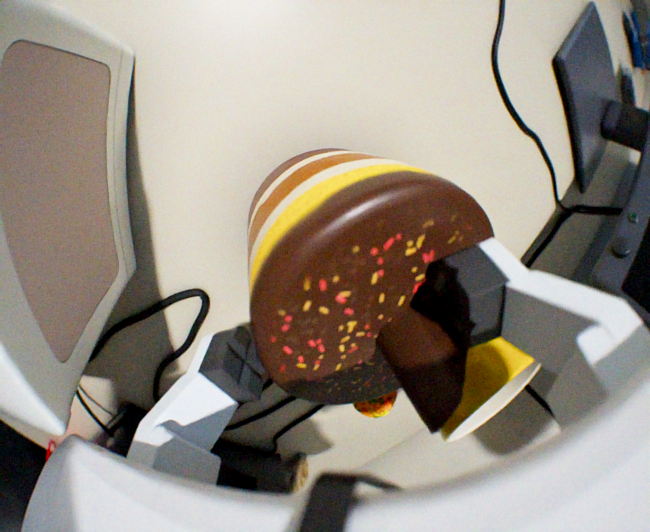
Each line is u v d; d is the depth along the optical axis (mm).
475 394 94
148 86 72
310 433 252
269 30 77
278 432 230
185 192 100
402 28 88
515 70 112
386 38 90
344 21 82
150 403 158
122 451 118
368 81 100
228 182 105
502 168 149
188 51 71
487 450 293
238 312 140
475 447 311
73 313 51
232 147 98
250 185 109
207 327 139
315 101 99
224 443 204
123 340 124
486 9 86
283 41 81
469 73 108
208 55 75
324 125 105
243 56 80
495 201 162
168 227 105
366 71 97
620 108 120
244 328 71
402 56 96
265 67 85
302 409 216
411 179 50
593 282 103
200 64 76
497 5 84
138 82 70
